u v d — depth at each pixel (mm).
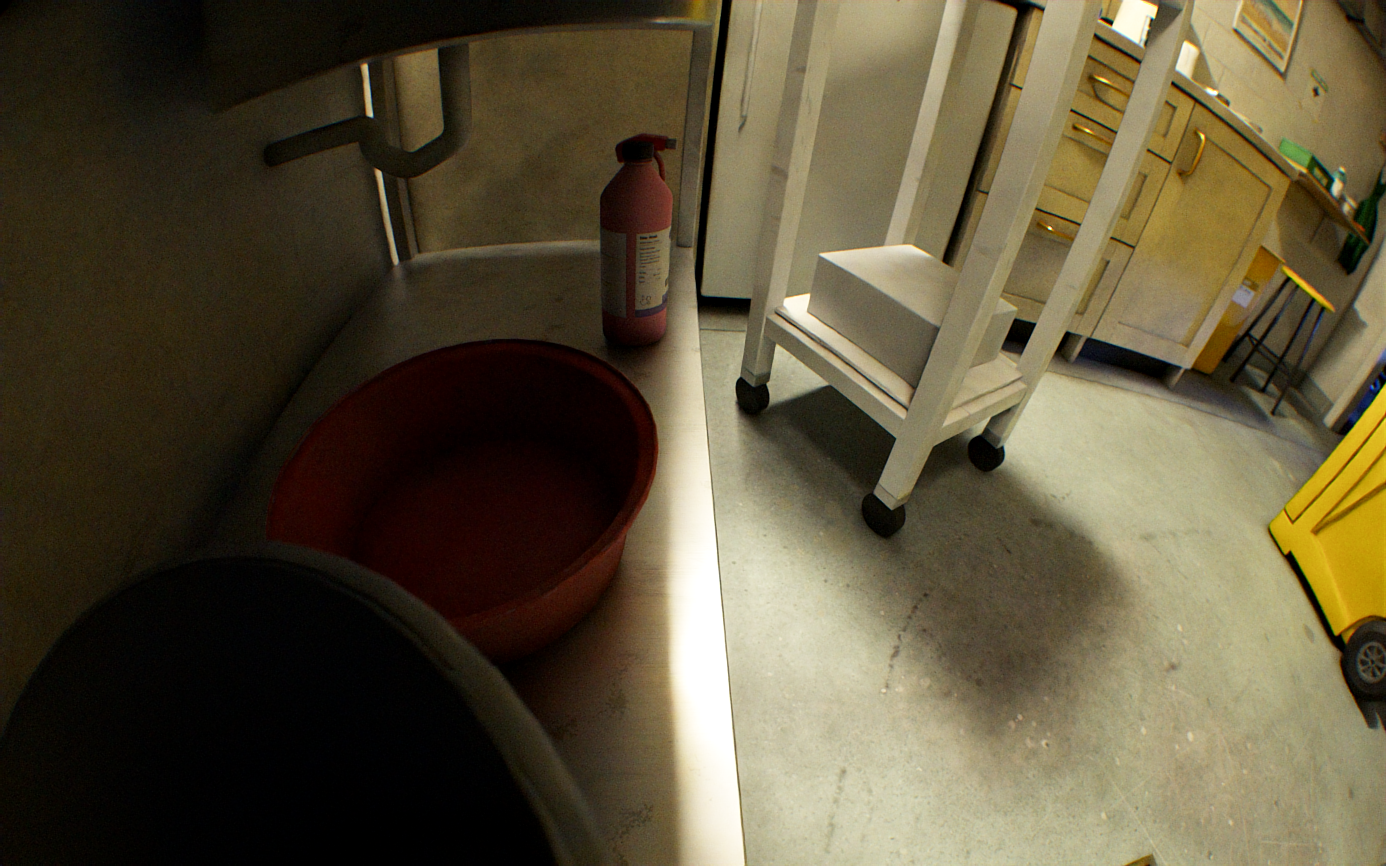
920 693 680
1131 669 732
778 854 546
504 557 461
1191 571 888
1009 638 745
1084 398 1215
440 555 454
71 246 165
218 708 180
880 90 774
